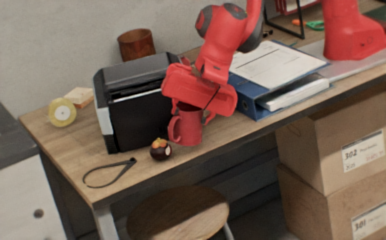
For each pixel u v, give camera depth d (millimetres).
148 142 2294
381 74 2423
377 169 2793
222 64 2039
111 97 2233
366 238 2890
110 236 2190
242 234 3142
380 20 2702
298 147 2793
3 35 2576
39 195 2116
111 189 2130
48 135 2497
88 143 2395
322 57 2582
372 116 2698
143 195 3024
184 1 2842
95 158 2302
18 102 2673
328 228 2805
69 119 2532
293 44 2742
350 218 2817
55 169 2817
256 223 3189
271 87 2304
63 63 2703
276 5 2933
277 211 3234
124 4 2738
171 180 3062
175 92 2085
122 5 2736
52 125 2556
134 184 2136
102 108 2233
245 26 2023
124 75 2354
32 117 2641
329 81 2432
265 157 3147
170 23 2844
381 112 2709
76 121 2548
